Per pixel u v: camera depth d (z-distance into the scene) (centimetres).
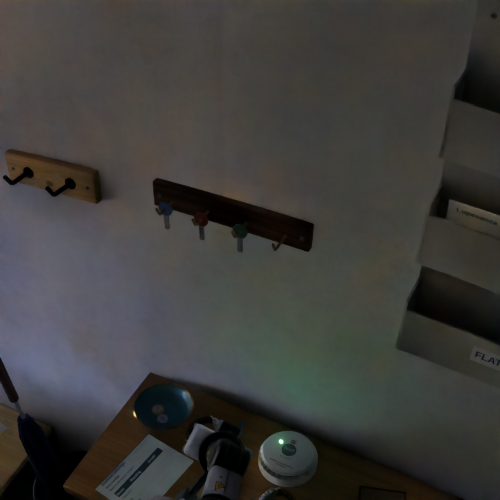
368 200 92.0
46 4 88.5
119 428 133.2
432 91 76.1
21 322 153.7
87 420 172.7
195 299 122.8
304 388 127.2
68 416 175.7
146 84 92.9
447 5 67.3
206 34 83.0
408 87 77.1
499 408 108.7
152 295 127.1
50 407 176.7
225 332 125.7
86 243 124.4
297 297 111.6
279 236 102.0
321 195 94.9
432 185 85.7
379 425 125.2
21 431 154.0
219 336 127.3
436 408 115.4
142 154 103.2
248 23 79.4
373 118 82.4
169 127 97.2
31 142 111.0
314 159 90.9
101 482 126.1
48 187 107.3
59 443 189.3
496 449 115.6
